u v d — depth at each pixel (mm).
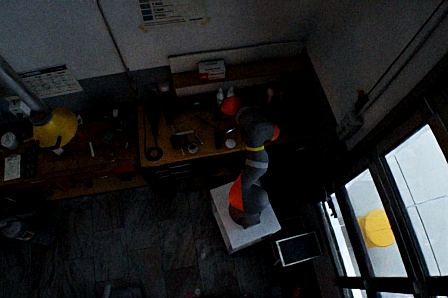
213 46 1969
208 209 2894
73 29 1577
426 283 1129
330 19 1719
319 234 2380
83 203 2866
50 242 2649
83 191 2707
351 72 1607
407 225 1243
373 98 1445
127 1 1500
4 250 2602
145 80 2147
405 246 1269
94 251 2665
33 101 1375
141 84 2180
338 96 1807
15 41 1535
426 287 1130
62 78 1911
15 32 1480
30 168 2104
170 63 1994
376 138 1398
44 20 1468
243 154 2959
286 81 2498
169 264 2648
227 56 2050
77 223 2774
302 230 2602
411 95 1038
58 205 2843
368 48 1406
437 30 957
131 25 1656
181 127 2280
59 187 2642
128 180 2769
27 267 2550
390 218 1365
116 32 1677
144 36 1756
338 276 2099
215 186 3003
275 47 2061
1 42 1510
